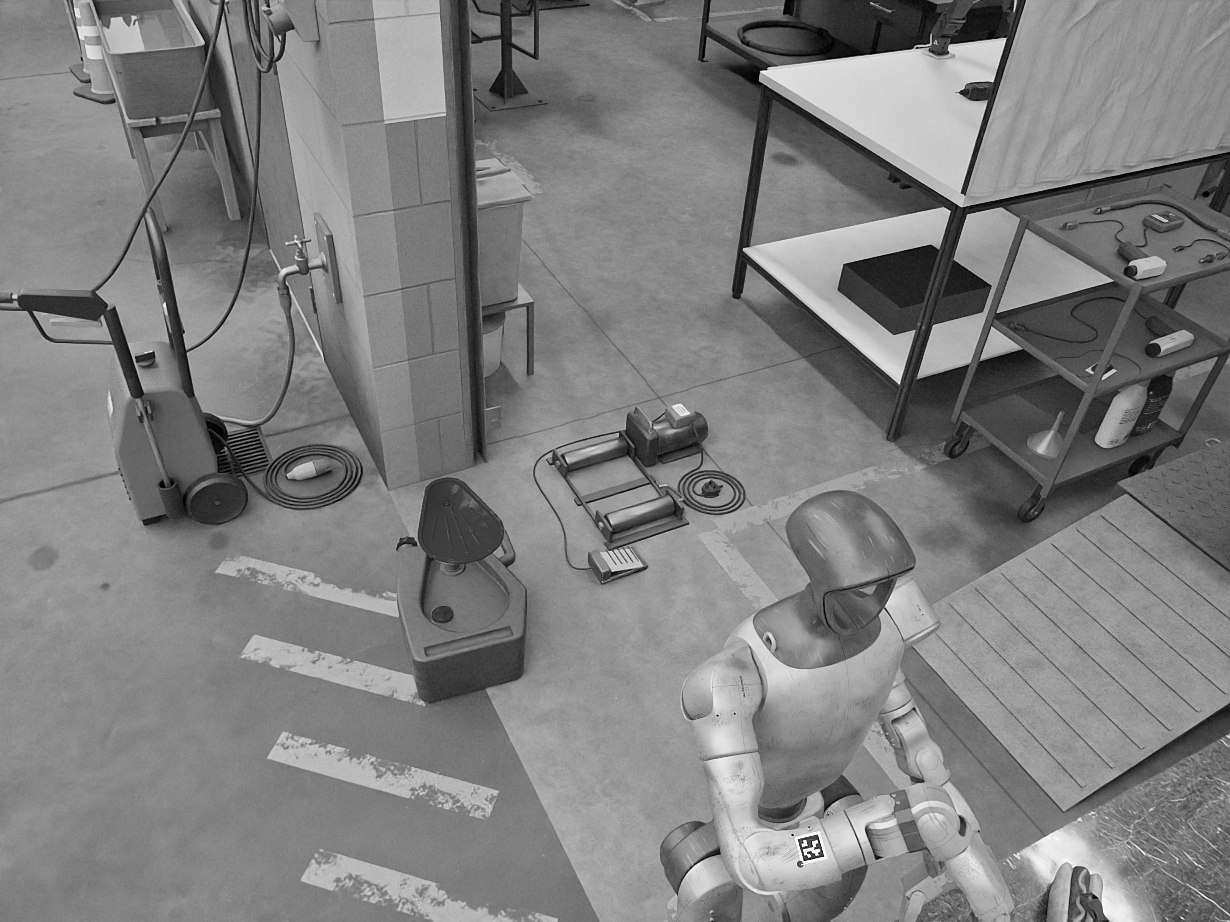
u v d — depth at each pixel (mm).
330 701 2387
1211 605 2548
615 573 2740
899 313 3304
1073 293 3057
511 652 2374
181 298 3732
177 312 2441
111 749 2258
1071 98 2640
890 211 4621
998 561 2873
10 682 2382
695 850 1392
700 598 2704
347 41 2144
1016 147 2655
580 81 5733
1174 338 2843
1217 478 2901
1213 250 2672
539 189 4609
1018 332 2904
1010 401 3218
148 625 2536
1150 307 3056
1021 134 2632
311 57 2348
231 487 2770
